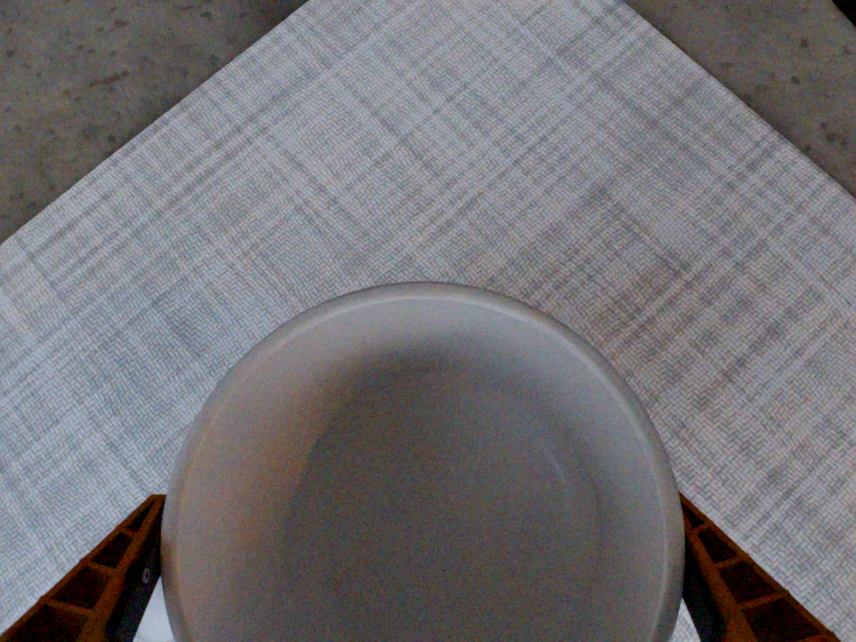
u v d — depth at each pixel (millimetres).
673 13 253
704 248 227
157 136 248
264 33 260
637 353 220
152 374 227
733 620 110
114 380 227
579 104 242
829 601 199
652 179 234
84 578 120
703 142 236
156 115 254
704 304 222
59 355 230
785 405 213
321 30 256
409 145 242
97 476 219
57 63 262
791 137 238
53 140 254
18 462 222
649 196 233
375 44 253
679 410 215
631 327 222
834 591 199
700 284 224
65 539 215
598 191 234
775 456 210
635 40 247
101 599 112
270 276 233
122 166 246
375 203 237
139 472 219
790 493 207
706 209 230
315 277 232
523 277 228
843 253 224
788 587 200
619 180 235
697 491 208
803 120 239
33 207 248
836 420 211
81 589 119
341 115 247
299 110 248
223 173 243
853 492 206
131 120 254
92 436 223
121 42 263
